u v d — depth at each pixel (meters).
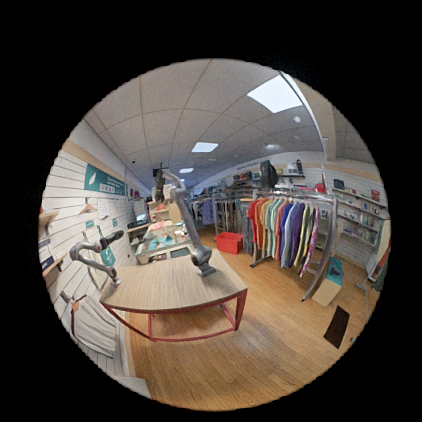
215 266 0.621
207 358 0.369
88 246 0.199
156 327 0.686
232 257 2.175
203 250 0.538
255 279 1.464
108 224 0.972
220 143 1.872
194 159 2.902
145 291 0.409
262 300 1.050
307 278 1.061
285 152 1.739
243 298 0.450
